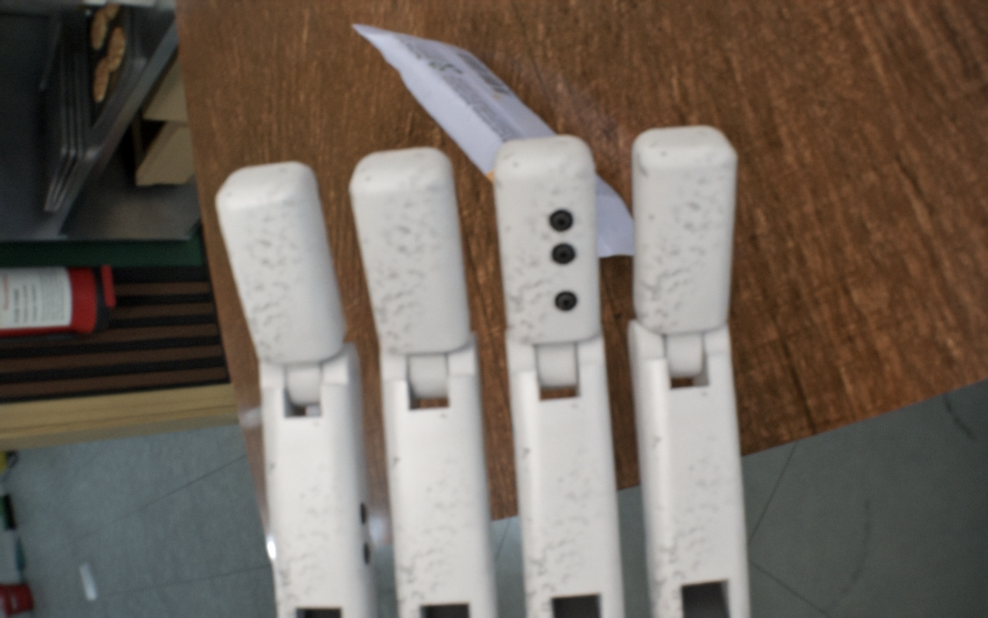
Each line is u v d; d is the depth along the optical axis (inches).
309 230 4.53
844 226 10.06
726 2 11.13
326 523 4.86
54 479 154.65
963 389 33.08
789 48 10.47
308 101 19.35
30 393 63.23
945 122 8.95
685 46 11.70
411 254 4.53
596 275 4.71
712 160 4.26
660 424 4.85
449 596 4.76
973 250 8.80
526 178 4.31
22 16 72.61
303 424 4.96
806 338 10.53
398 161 4.46
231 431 85.56
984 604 31.84
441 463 4.88
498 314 14.81
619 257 12.79
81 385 66.73
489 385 15.04
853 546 37.08
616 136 12.73
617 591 4.74
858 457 36.99
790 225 10.64
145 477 108.15
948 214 9.01
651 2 12.09
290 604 4.80
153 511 106.78
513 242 4.52
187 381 74.11
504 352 14.73
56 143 63.99
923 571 34.28
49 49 72.87
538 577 4.75
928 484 34.29
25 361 63.86
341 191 18.36
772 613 40.37
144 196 76.36
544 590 4.74
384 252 4.52
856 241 9.95
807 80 10.32
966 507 32.84
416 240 4.49
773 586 40.37
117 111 54.42
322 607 5.00
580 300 4.70
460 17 15.27
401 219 4.42
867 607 36.37
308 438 4.95
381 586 66.25
